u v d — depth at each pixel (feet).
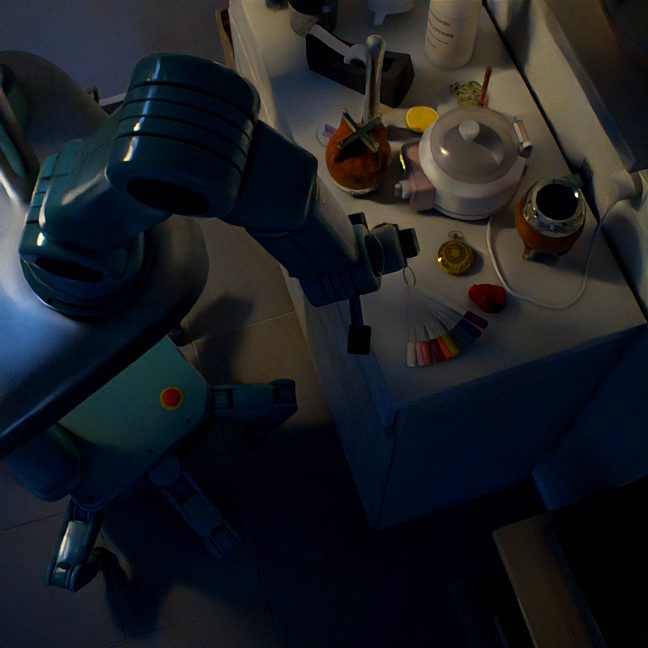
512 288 4.035
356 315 3.207
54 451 5.166
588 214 4.182
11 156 3.428
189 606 6.219
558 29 2.807
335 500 6.506
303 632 6.137
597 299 4.007
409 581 6.265
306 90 4.486
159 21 7.041
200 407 5.880
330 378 5.889
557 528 3.714
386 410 4.135
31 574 6.314
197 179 1.959
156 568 6.327
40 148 3.808
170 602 6.231
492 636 5.049
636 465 4.607
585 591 3.607
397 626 6.142
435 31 4.318
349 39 4.613
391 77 4.259
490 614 5.099
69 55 7.050
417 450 4.690
